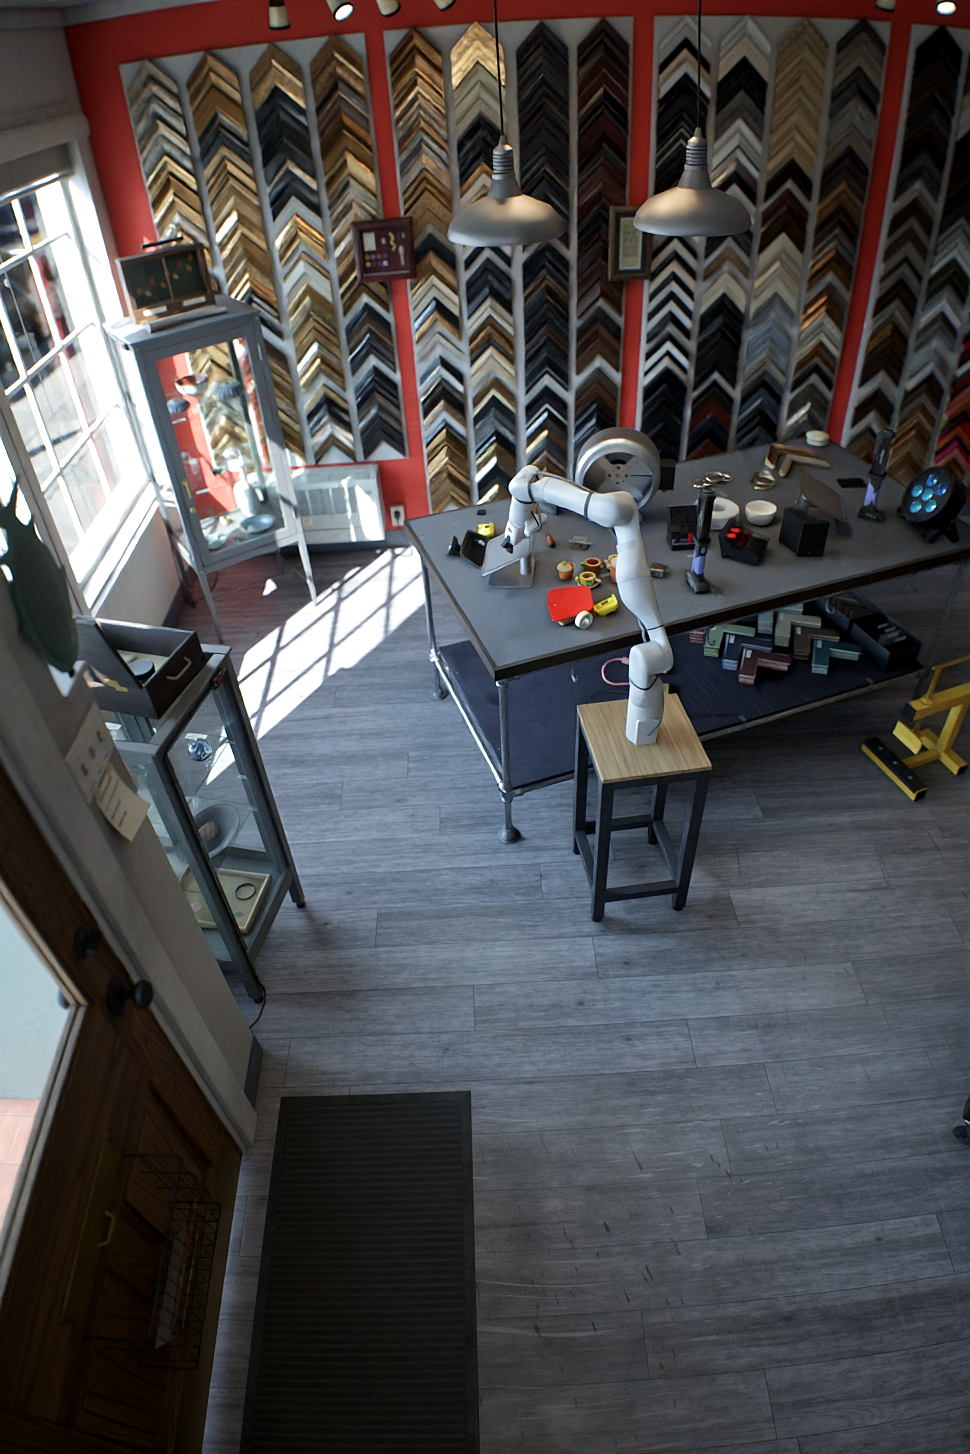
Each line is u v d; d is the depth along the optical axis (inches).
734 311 155.46
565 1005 101.48
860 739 133.00
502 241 79.16
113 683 75.64
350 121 134.05
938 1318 71.92
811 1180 83.56
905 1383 68.00
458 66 128.24
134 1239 60.87
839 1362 70.26
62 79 123.60
